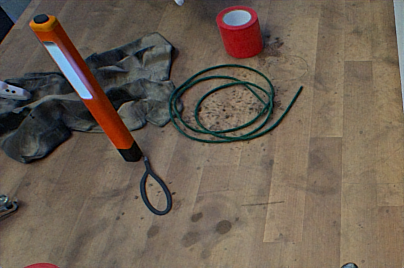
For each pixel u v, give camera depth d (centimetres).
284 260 45.7
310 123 56.9
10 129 54.9
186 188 50.8
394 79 62.1
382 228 48.1
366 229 48.0
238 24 64.5
